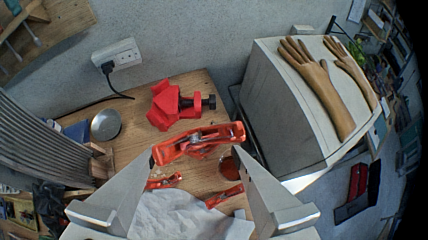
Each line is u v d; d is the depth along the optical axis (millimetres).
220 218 331
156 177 397
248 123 593
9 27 131
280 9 374
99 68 396
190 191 373
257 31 449
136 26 356
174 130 450
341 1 292
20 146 155
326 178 990
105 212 66
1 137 120
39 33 236
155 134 451
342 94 276
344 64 296
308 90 293
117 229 67
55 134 253
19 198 374
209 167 395
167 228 331
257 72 421
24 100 400
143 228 335
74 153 305
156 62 478
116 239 51
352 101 262
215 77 613
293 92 295
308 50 329
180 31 403
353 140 222
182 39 428
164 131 451
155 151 138
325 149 231
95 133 448
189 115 450
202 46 467
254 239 295
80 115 513
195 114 438
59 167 238
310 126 259
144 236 321
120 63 404
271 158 462
